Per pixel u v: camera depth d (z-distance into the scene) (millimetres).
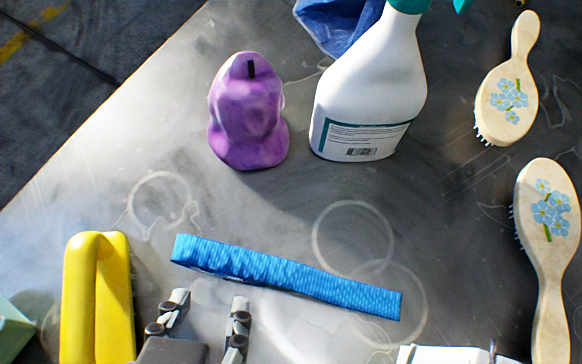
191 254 328
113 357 312
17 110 1486
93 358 276
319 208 412
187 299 276
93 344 280
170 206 406
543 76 500
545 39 529
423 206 417
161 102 459
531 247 366
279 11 527
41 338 347
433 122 462
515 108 432
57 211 399
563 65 510
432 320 368
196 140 440
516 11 550
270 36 508
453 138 454
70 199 405
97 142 434
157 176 420
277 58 493
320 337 359
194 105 459
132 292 358
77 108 1498
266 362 348
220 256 328
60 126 1462
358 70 305
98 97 1522
